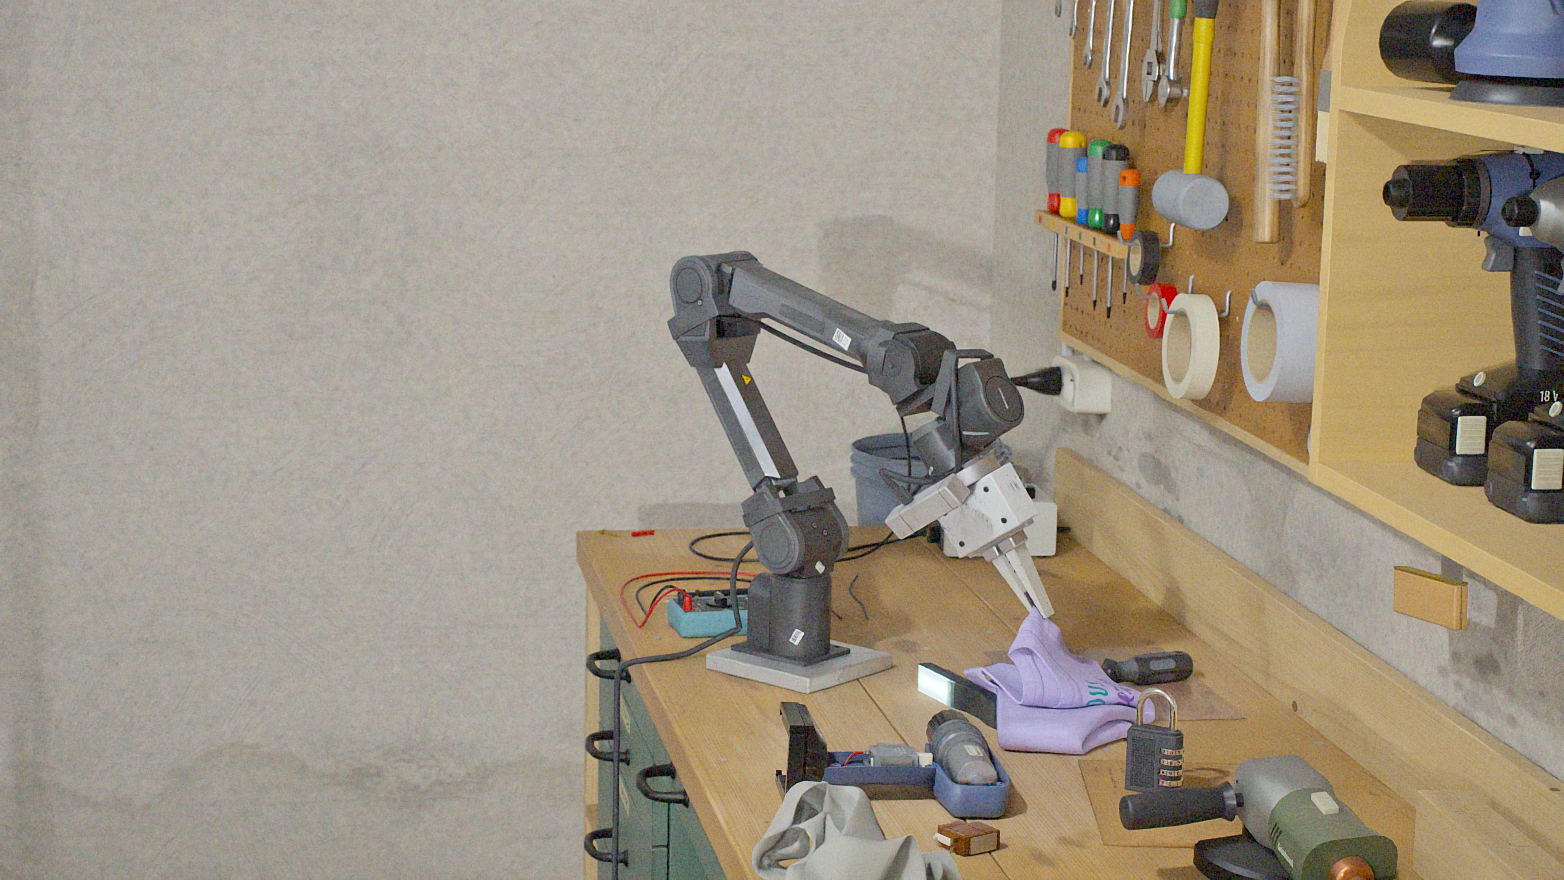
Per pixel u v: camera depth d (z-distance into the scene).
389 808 4.098
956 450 2.756
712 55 3.982
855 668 2.931
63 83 3.832
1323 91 2.638
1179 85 3.082
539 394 4.026
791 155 4.028
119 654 3.987
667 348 4.047
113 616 3.976
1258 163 2.814
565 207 3.984
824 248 4.061
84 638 3.974
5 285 3.867
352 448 3.993
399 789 4.095
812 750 2.494
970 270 4.106
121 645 3.986
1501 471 2.020
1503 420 2.105
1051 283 3.801
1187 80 3.154
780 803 2.523
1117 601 3.298
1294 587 2.912
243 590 4.002
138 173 3.871
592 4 3.939
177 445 3.948
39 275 3.873
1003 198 4.044
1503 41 1.953
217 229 3.904
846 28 4.009
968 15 4.036
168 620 3.991
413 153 3.933
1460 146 2.171
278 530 3.995
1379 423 2.201
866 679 2.938
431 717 4.084
